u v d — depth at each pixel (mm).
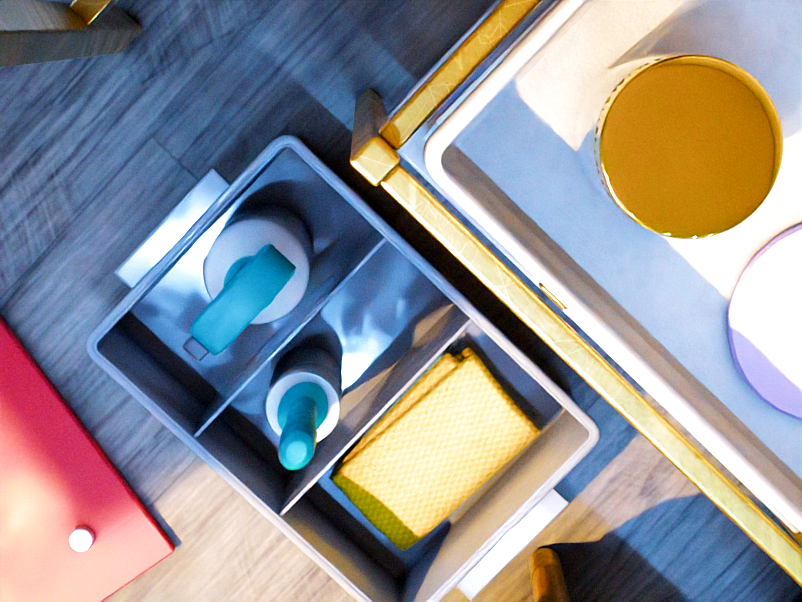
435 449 1286
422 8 1269
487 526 1247
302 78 1275
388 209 1292
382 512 1292
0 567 1316
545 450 1276
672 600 1347
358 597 1225
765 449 780
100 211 1287
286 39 1270
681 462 755
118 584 1321
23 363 1291
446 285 1190
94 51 1114
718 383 775
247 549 1332
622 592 1345
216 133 1280
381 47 1273
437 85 752
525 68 749
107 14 1153
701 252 765
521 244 727
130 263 1187
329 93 1277
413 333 1304
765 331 766
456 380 1278
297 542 1217
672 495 1334
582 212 760
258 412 1311
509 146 755
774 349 768
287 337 1202
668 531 1338
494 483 1321
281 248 1152
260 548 1332
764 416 778
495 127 753
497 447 1286
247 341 1302
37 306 1297
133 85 1273
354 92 1278
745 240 764
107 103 1274
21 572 1317
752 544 1342
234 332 1062
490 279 740
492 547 1222
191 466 1320
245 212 1232
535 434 1286
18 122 1275
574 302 730
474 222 1108
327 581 1338
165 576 1334
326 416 1208
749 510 760
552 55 749
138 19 1265
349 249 1292
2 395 1295
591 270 765
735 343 766
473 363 1276
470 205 723
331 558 1233
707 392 775
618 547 1339
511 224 759
